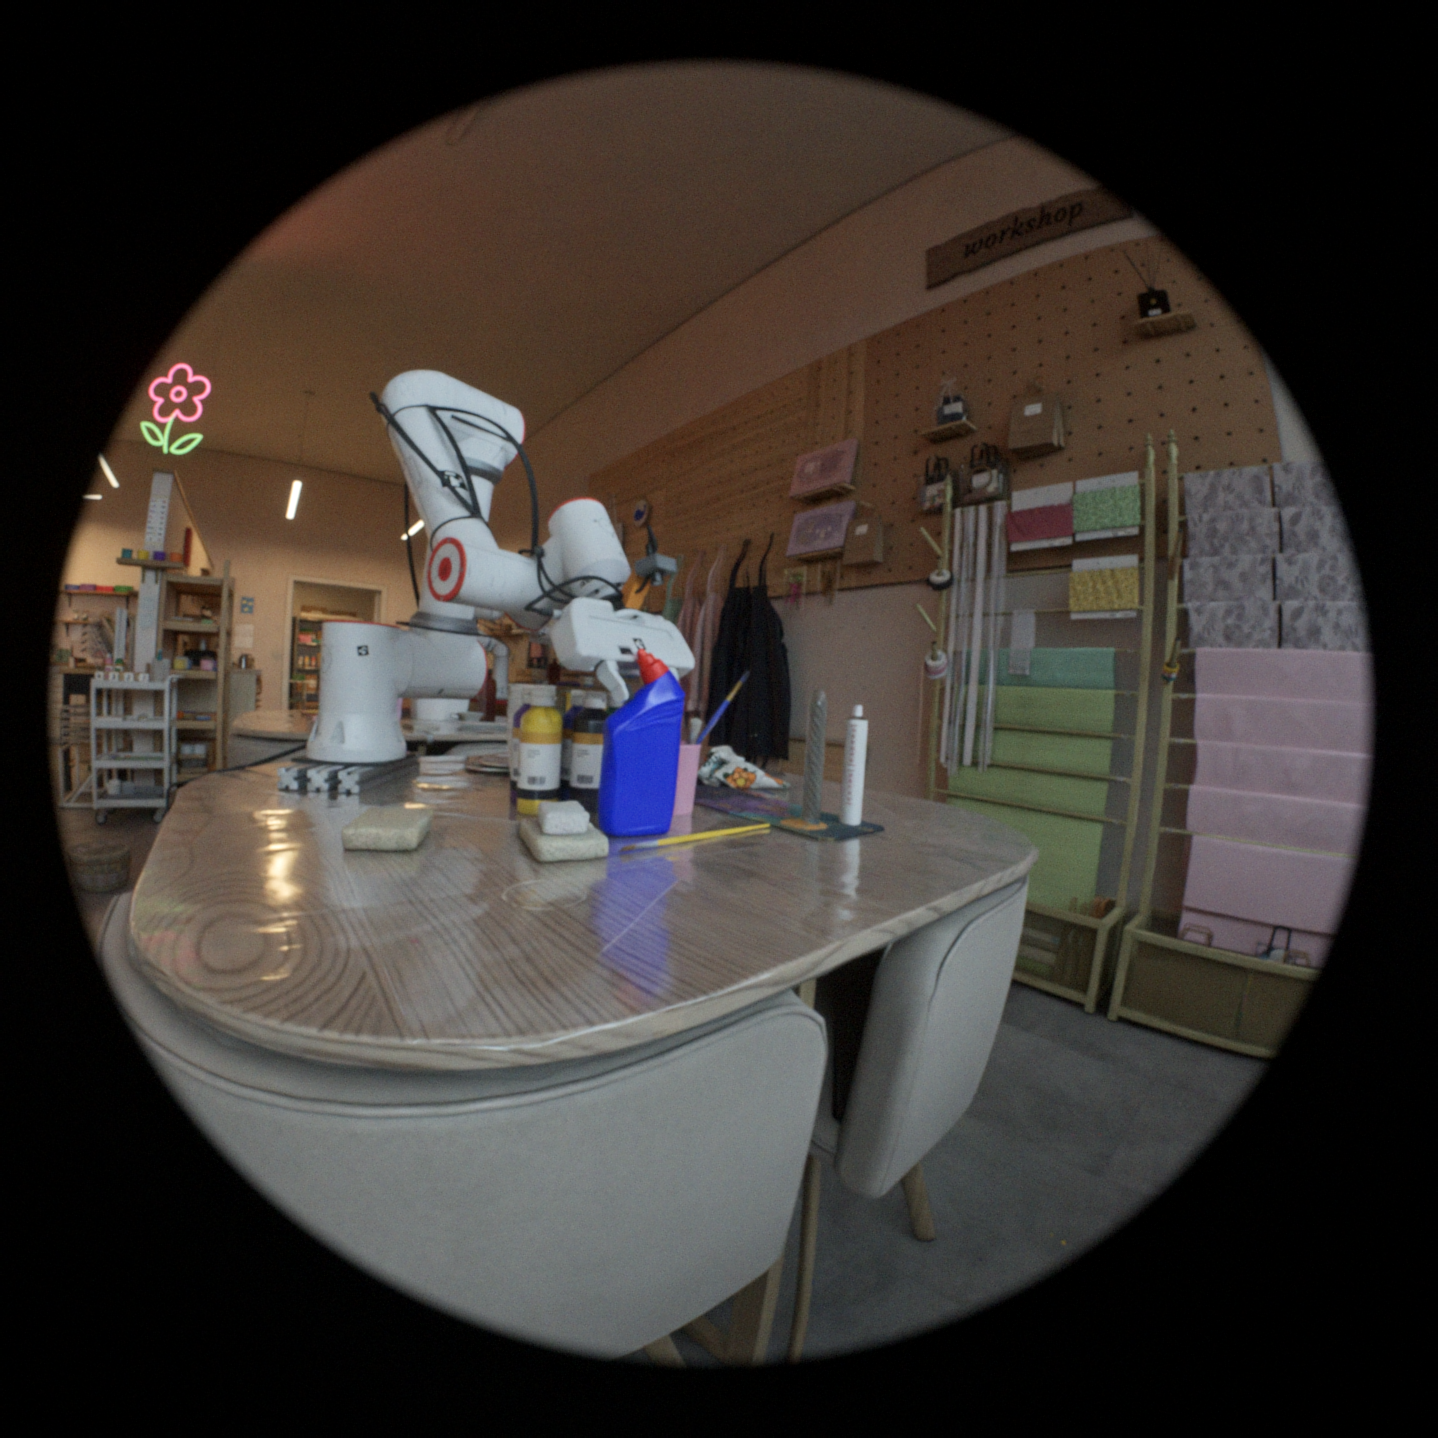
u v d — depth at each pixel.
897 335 2.509
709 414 3.540
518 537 6.018
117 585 5.370
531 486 0.766
